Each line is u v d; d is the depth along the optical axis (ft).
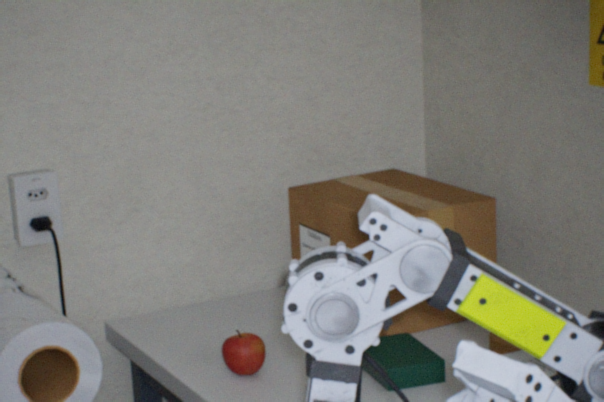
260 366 7.230
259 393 7.025
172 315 8.269
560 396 2.953
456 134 8.615
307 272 3.967
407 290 3.931
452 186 8.091
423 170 9.007
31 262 8.056
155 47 8.062
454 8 8.396
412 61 8.786
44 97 7.860
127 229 8.254
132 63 8.027
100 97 7.996
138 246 8.308
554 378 4.237
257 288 8.706
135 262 8.325
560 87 7.623
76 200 8.081
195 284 8.523
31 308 6.290
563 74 7.580
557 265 7.929
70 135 7.975
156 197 8.283
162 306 8.465
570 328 3.969
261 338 7.799
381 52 8.680
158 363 7.528
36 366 6.567
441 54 8.608
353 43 8.585
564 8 7.475
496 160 8.283
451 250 4.110
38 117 7.873
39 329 6.076
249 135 8.439
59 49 7.831
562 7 7.488
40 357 6.598
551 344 3.969
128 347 7.926
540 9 7.660
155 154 8.217
